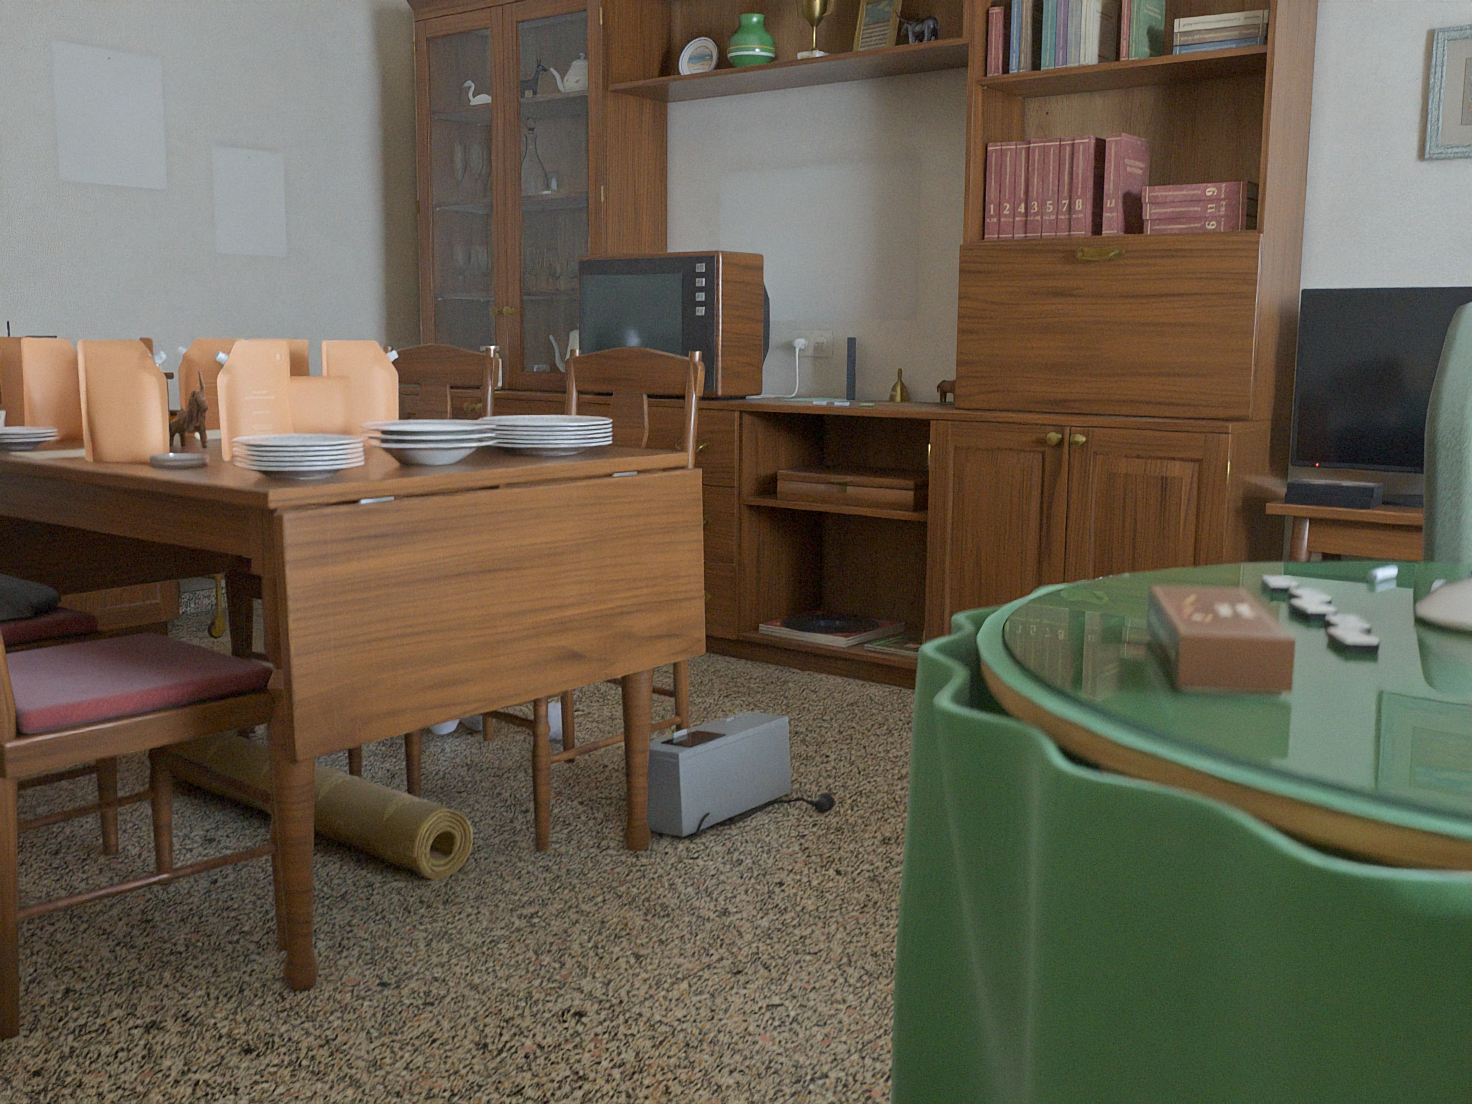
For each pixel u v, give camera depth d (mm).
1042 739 883
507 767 3275
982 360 3857
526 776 3209
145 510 2262
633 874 2631
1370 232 3534
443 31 4990
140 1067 1929
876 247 4400
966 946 1088
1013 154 3835
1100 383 3660
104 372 2355
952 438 3792
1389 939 672
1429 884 662
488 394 3374
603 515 2455
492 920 2420
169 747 3098
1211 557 3402
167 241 4852
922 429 4355
